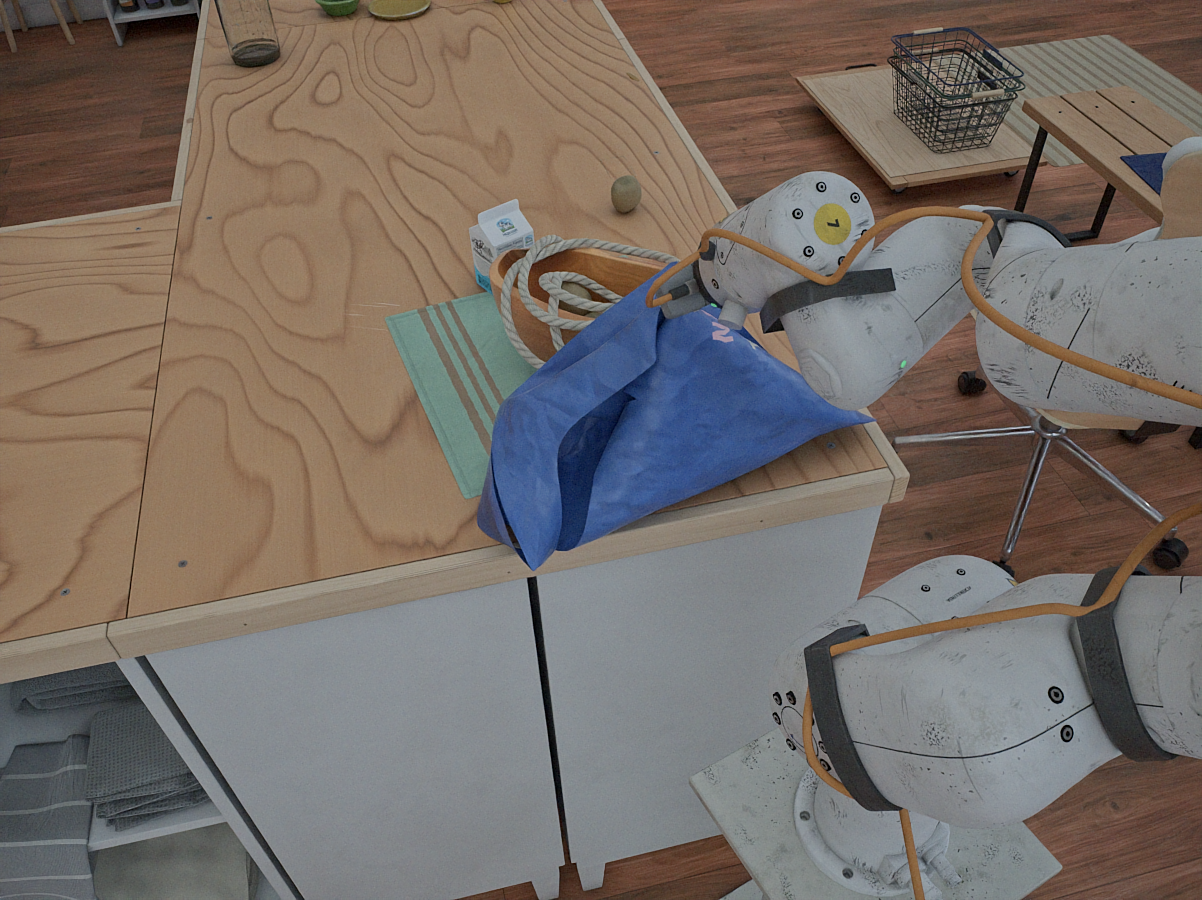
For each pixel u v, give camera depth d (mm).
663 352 894
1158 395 420
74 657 921
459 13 1960
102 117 3925
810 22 4324
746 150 3521
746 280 663
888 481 1017
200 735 1079
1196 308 392
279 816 1241
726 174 3405
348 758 1181
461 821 1363
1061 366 461
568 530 978
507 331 1052
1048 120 2679
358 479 1043
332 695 1082
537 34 1869
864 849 746
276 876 1354
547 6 1968
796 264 597
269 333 1231
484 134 1586
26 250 1394
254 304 1277
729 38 4230
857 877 765
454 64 1785
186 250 1376
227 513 1015
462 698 1145
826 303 609
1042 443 2176
